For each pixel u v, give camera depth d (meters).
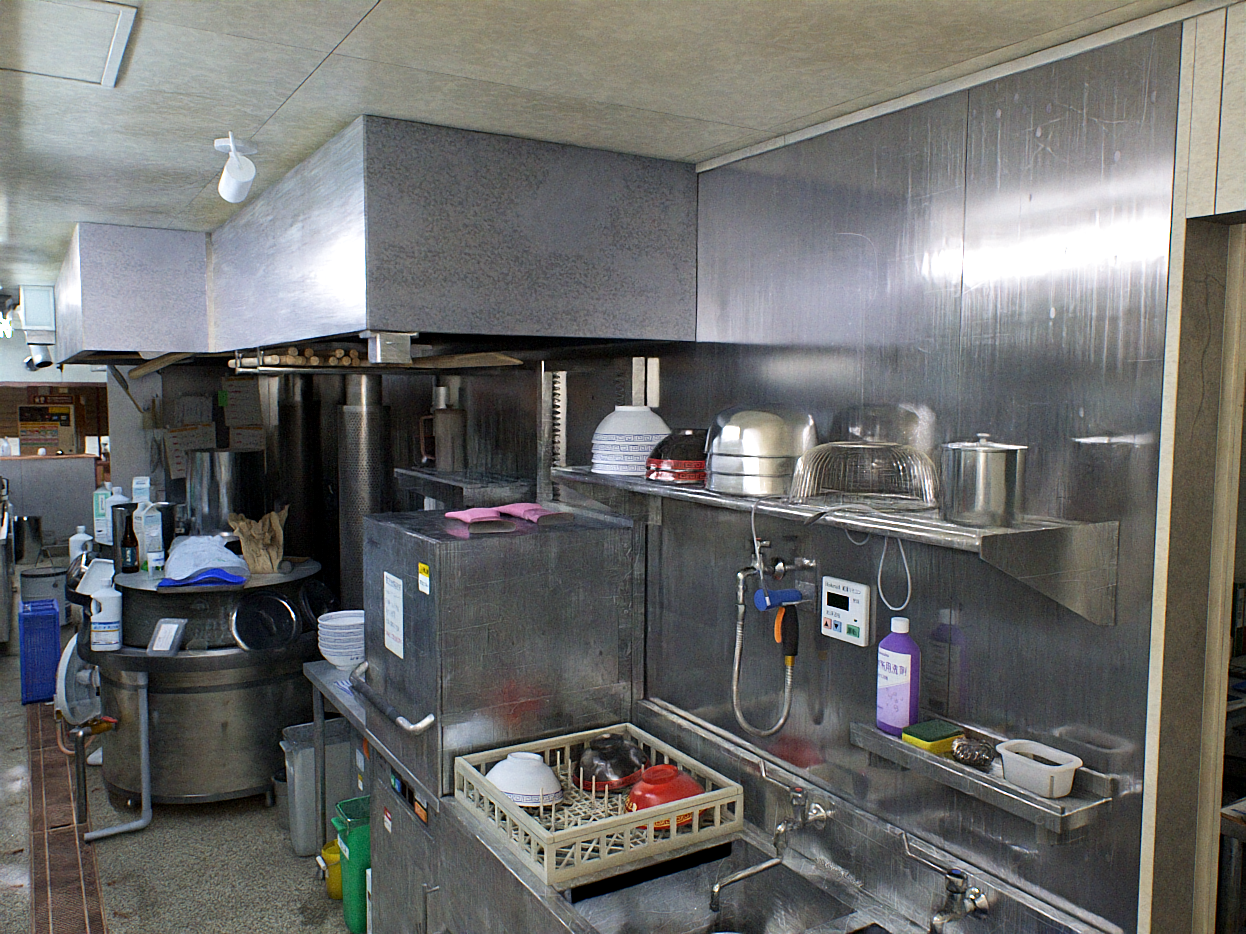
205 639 4.040
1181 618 1.491
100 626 3.980
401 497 4.431
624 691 2.678
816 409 2.090
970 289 1.742
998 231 1.688
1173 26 1.425
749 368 2.277
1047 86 1.599
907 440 1.878
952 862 1.791
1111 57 1.506
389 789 2.847
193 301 3.551
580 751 2.623
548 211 2.218
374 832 3.002
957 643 1.795
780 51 1.607
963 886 1.688
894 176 1.882
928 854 1.829
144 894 3.514
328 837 3.831
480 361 2.953
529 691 2.531
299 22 1.494
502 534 2.501
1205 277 1.458
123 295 3.435
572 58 1.647
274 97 1.883
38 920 3.352
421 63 1.678
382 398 4.611
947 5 1.413
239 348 3.196
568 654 2.582
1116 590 1.529
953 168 1.764
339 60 1.666
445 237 2.098
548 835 1.996
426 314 2.088
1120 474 1.517
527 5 1.420
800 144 2.102
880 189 1.913
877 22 1.479
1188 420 1.463
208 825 4.061
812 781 2.146
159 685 4.001
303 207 2.421
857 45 1.578
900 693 1.800
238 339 3.204
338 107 1.947
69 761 4.747
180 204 3.012
